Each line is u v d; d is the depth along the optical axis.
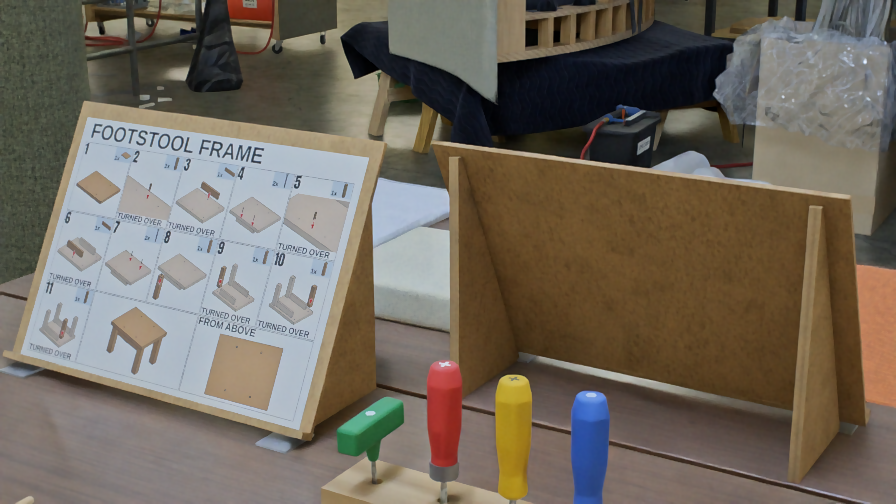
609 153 5.779
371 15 10.997
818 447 1.363
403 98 6.709
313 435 1.423
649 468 1.350
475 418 1.466
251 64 8.748
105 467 1.358
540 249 1.479
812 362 1.289
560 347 1.592
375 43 6.680
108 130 1.627
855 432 1.429
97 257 1.591
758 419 1.461
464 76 5.933
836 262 1.281
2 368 1.608
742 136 6.363
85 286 1.590
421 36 6.214
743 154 6.298
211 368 1.477
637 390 1.537
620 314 1.493
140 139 1.600
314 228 1.453
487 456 1.377
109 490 1.311
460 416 1.108
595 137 5.783
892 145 5.147
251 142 1.520
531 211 1.441
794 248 1.294
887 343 1.669
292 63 8.779
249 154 1.518
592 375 1.579
